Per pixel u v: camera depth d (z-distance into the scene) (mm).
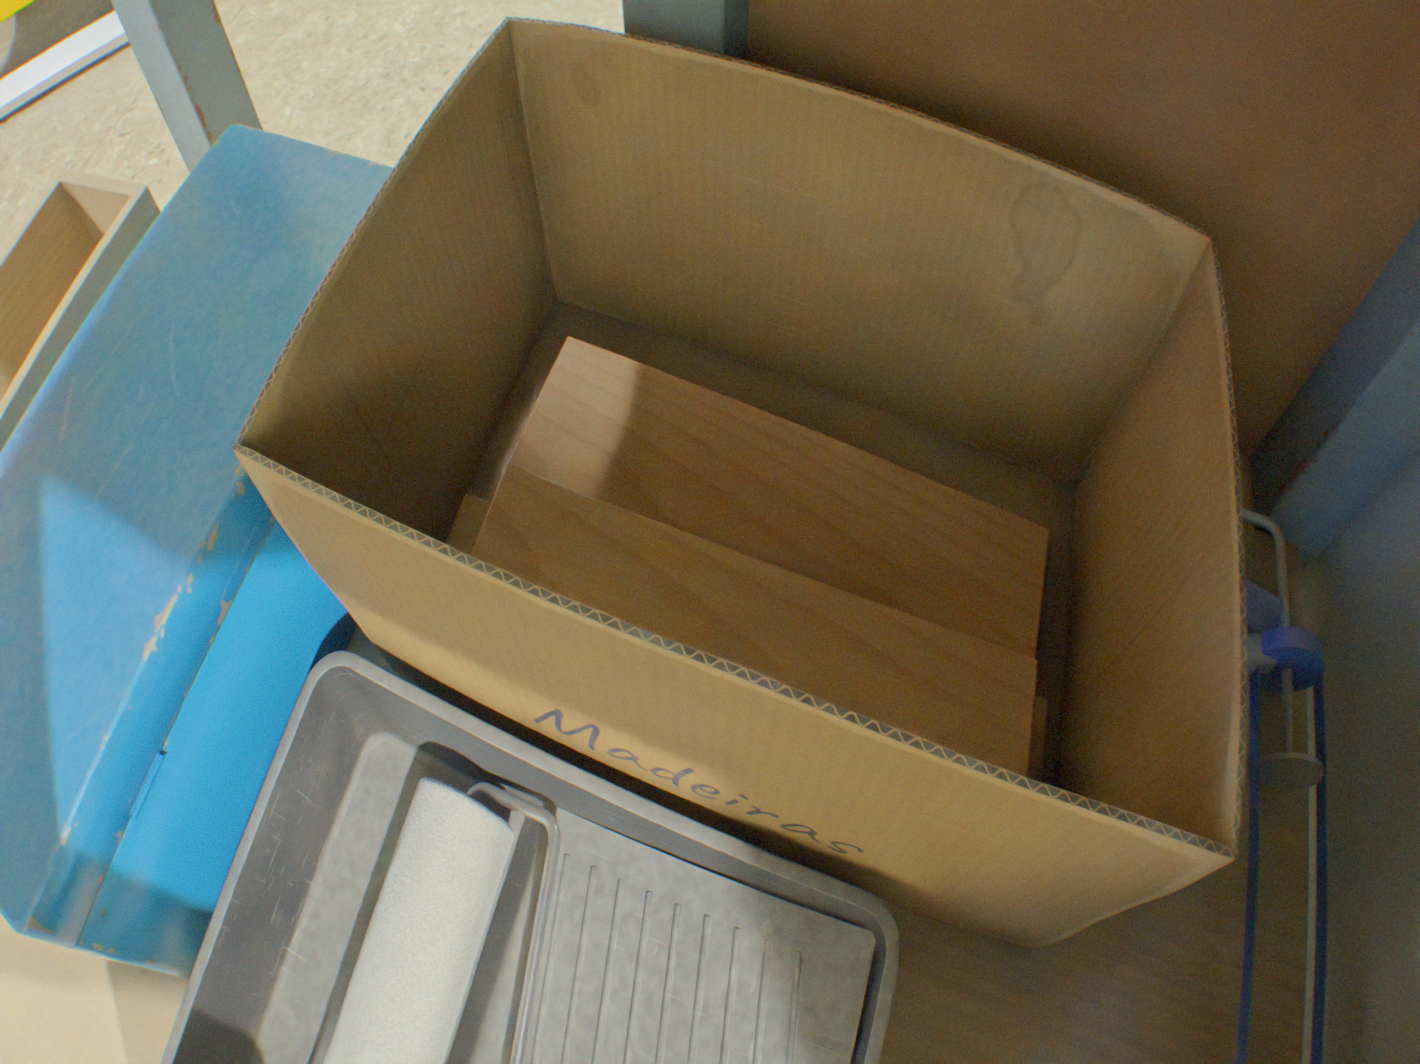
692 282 515
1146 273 379
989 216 398
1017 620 432
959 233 414
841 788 289
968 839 284
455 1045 364
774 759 292
